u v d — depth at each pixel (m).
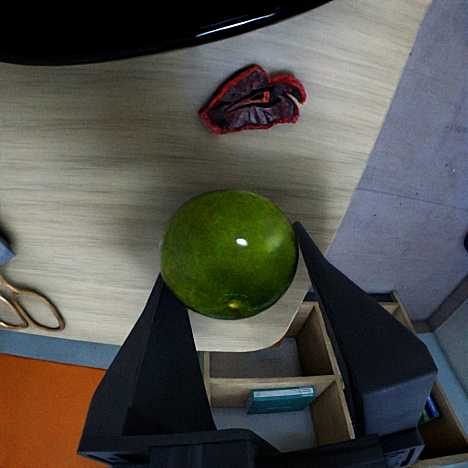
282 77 0.094
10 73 0.087
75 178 0.120
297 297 0.186
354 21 0.085
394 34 0.088
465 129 0.848
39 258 0.150
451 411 0.936
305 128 0.113
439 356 1.485
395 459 0.096
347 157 0.123
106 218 0.136
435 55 0.692
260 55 0.093
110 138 0.110
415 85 0.753
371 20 0.085
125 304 0.181
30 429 0.391
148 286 0.170
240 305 0.111
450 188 1.017
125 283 0.167
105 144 0.111
